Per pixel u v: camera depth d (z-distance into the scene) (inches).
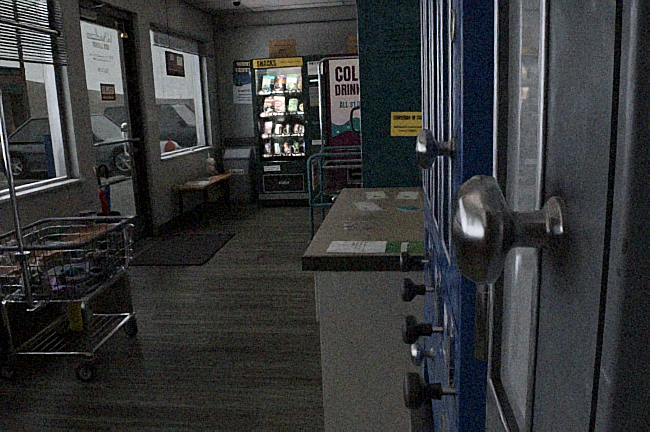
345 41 281.96
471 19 15.48
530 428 7.90
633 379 4.93
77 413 89.83
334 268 45.63
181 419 87.28
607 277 5.16
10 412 90.46
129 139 199.91
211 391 95.90
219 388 96.86
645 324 4.81
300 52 286.09
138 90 208.65
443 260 23.22
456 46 16.89
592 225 5.40
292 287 150.17
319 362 105.33
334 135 259.37
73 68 161.28
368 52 80.12
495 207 6.06
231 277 161.46
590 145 5.41
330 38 282.62
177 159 240.27
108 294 150.43
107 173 171.48
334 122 258.09
